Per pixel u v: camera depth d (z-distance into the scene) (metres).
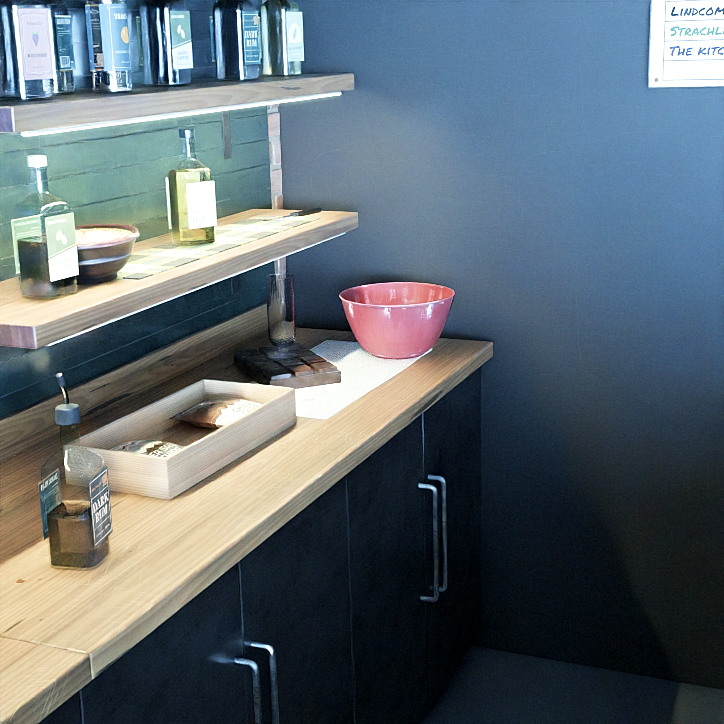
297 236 2.810
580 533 3.311
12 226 2.155
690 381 3.092
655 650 3.308
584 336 3.172
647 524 3.229
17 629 1.693
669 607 3.262
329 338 3.260
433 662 3.021
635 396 3.158
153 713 1.835
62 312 2.054
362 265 3.371
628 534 3.257
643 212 3.035
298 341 3.238
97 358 2.650
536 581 3.397
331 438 2.452
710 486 3.138
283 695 2.246
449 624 3.116
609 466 3.232
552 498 3.318
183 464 2.179
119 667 1.741
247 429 2.373
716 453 3.111
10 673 1.576
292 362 2.876
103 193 2.625
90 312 2.104
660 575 3.250
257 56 2.702
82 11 2.514
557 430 3.264
